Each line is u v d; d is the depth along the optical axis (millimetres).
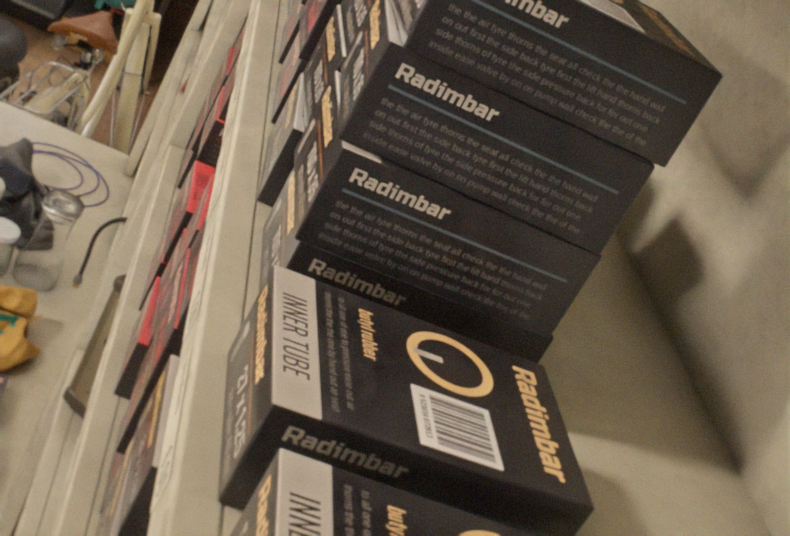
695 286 619
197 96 1101
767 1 676
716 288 598
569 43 390
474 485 334
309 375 335
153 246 927
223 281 441
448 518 304
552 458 360
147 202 1141
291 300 369
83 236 2100
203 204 723
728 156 644
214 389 376
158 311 671
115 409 721
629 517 431
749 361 543
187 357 396
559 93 397
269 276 383
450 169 406
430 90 394
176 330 584
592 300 613
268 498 285
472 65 390
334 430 320
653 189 714
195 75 1126
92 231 2132
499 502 338
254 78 660
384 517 291
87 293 1945
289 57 661
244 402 343
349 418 325
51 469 1018
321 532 274
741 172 624
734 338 563
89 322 1191
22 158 2067
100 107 3552
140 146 2376
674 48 399
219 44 1082
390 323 388
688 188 673
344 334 366
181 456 337
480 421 359
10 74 3008
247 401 340
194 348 394
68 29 2976
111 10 4989
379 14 433
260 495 293
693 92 403
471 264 421
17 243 1957
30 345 1672
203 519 317
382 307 396
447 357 386
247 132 584
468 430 350
